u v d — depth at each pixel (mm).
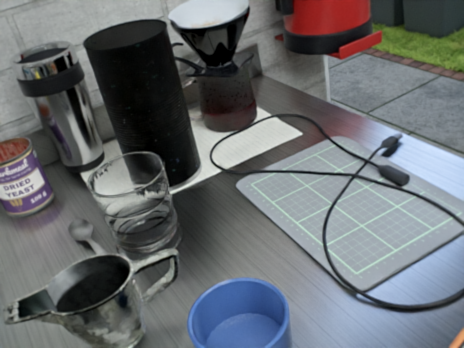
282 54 959
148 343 459
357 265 490
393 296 456
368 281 471
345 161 642
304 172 632
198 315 430
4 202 662
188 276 522
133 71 564
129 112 593
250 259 528
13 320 411
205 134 773
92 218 639
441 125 2368
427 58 2966
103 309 415
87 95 693
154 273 535
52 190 699
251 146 719
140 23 630
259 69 923
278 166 659
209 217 599
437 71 2847
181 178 655
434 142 2265
